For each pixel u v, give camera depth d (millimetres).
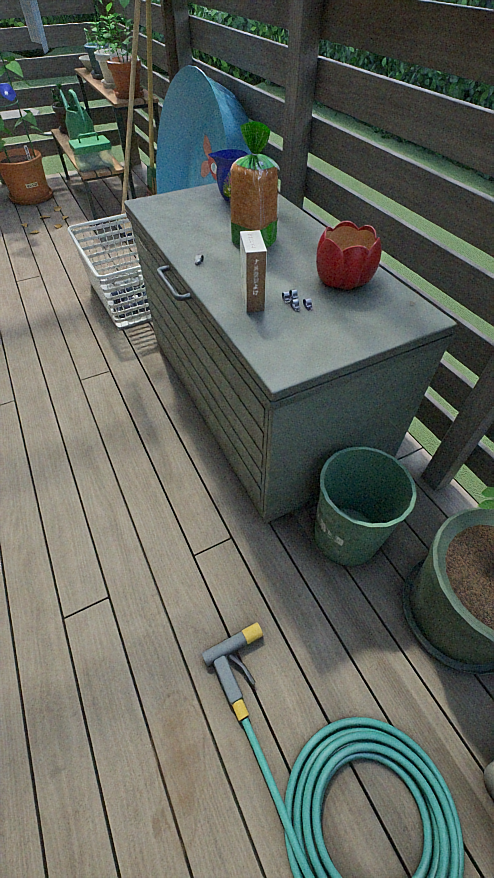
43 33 1175
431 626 948
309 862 774
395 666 978
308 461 1044
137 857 778
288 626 1034
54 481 1305
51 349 1712
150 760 869
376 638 1017
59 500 1262
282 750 879
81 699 953
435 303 1099
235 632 1026
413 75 3026
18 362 1661
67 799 830
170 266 1084
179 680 961
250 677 945
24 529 1201
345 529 961
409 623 1016
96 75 2320
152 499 1264
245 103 1553
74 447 1390
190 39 1743
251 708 926
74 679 963
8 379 1600
